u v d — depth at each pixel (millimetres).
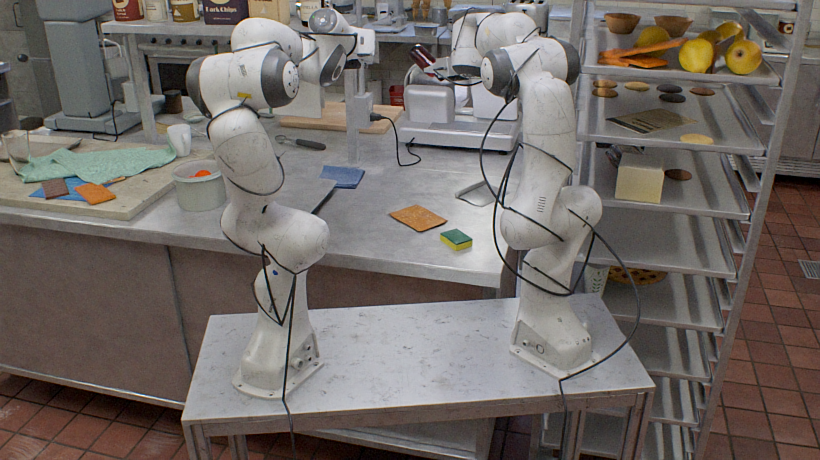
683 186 1882
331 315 1758
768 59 4061
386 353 1615
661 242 1954
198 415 1426
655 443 2184
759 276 3480
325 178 2323
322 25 1584
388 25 4739
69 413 2601
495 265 1814
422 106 2562
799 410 2582
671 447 2167
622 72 1615
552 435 2225
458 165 2449
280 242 1383
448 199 2190
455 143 2540
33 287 2309
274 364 1472
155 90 5142
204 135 2698
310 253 1382
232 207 1381
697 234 1997
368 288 1975
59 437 2484
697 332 2143
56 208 2119
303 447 2450
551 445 2170
